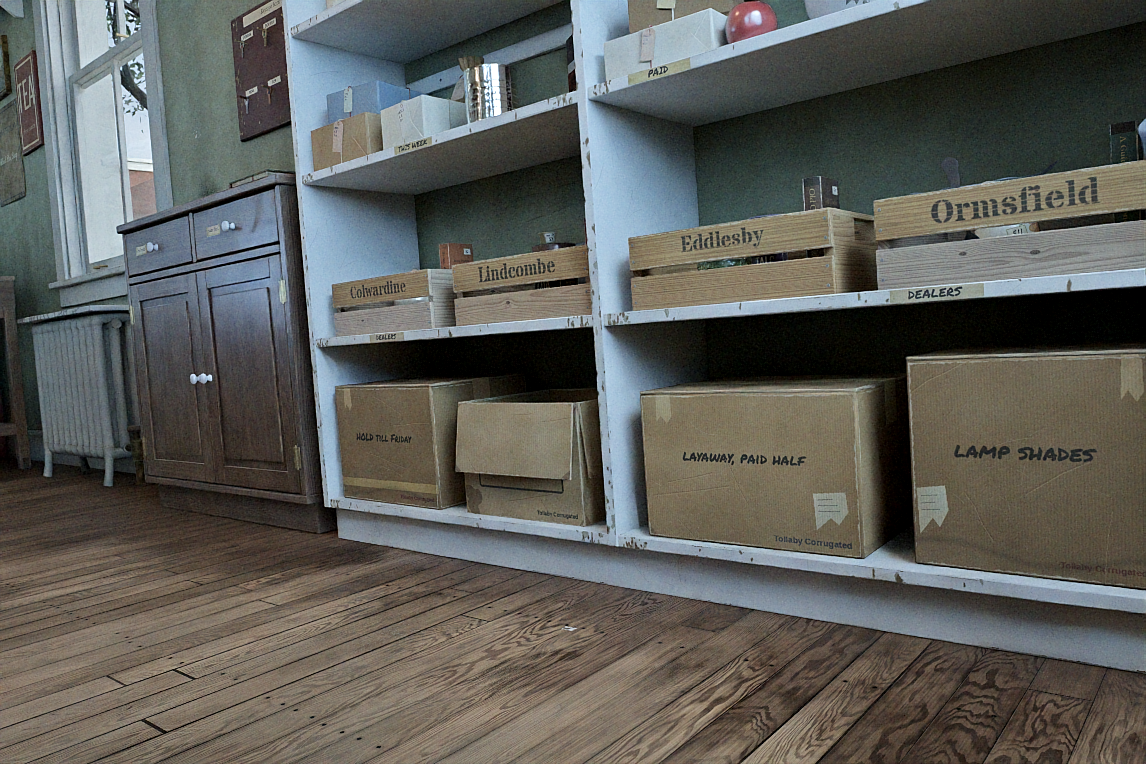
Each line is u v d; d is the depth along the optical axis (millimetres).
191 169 2915
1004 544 1058
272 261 2010
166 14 2939
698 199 1654
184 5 2854
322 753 928
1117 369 962
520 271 1537
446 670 1142
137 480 3048
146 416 2526
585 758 879
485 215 2027
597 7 1404
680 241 1315
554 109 1427
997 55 1294
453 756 903
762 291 1236
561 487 1519
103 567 1851
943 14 1085
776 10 1516
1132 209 934
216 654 1261
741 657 1115
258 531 2123
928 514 1117
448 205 2106
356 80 2028
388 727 982
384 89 1837
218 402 2244
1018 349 1112
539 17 1868
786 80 1346
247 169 2684
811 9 1219
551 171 1885
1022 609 1051
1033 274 1006
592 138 1387
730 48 1209
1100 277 943
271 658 1230
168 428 2443
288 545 1947
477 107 1576
